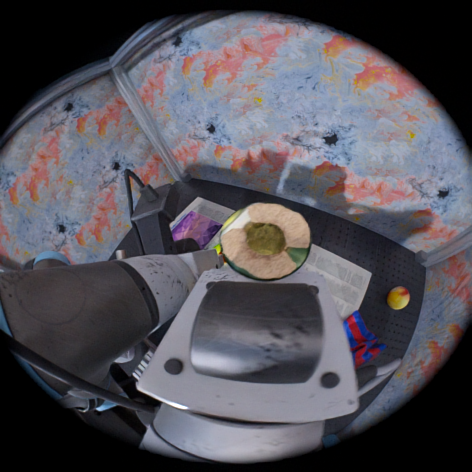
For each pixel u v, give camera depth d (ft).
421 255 0.720
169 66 0.454
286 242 0.203
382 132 0.402
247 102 0.710
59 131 0.448
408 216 0.691
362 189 0.868
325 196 1.192
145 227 0.402
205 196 1.804
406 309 0.630
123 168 1.341
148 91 0.750
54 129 0.385
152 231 0.399
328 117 0.555
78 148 0.747
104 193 1.282
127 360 0.736
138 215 0.396
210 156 1.481
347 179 0.891
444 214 0.352
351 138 0.590
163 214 0.399
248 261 0.204
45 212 0.702
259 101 0.669
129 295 0.186
